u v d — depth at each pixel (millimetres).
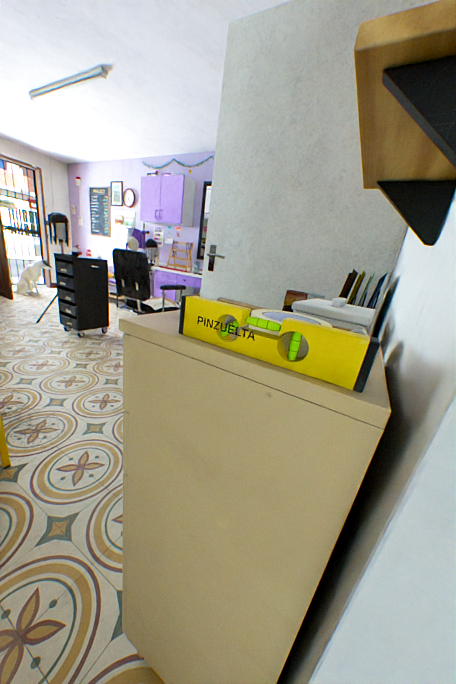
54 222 2740
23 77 2294
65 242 5062
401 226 997
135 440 412
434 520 182
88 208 4690
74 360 2166
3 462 1076
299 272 1233
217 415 309
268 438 279
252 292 1382
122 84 2185
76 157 4280
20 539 846
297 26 1024
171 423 357
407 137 263
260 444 286
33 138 3719
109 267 4759
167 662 538
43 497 994
